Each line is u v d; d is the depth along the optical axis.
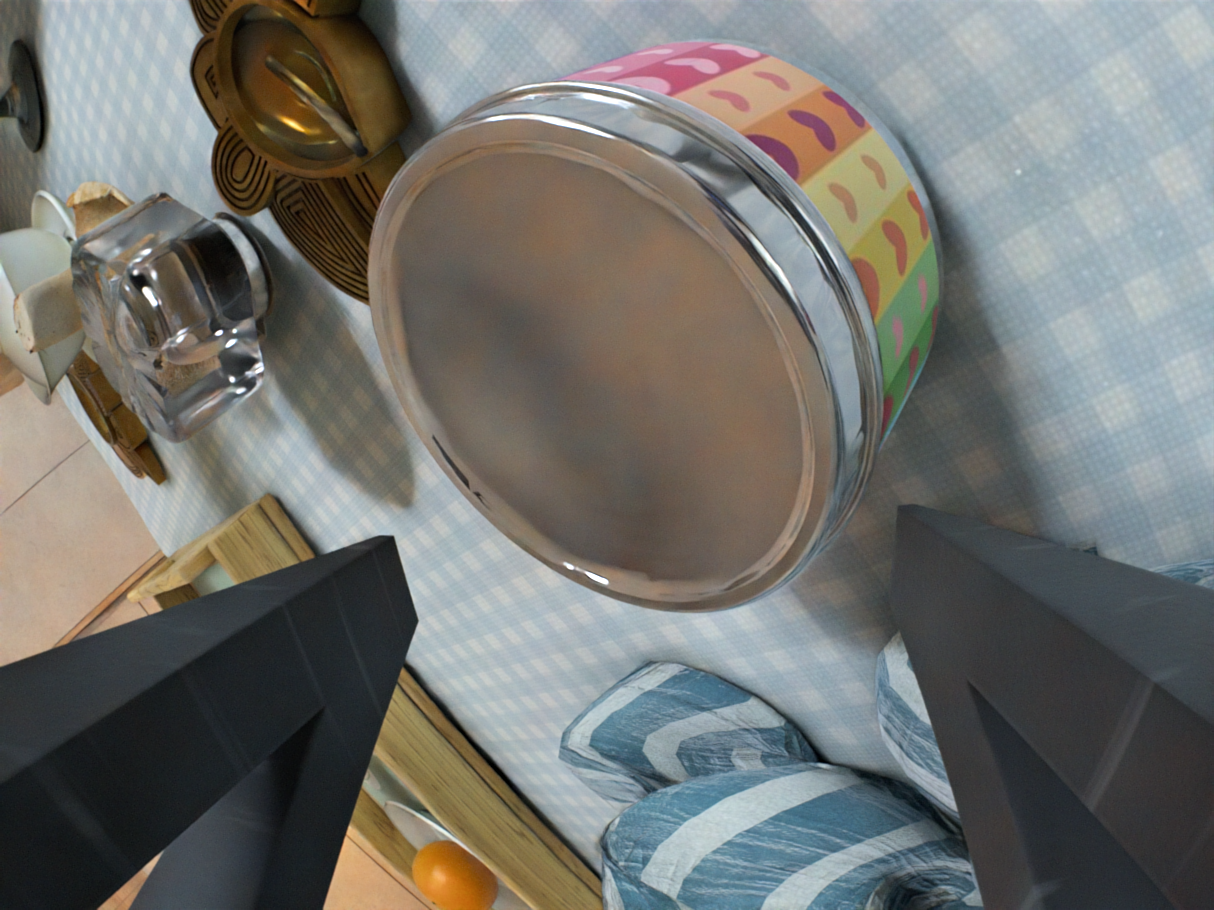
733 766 0.236
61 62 0.261
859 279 0.091
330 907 1.969
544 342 0.109
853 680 0.197
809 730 0.222
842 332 0.087
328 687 0.058
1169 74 0.081
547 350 0.110
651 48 0.116
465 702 0.364
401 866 0.602
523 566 0.258
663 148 0.082
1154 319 0.106
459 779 0.376
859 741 0.210
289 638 0.053
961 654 0.054
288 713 0.052
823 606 0.188
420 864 0.466
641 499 0.117
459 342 0.120
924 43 0.102
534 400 0.118
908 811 0.165
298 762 0.054
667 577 0.123
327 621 0.059
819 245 0.086
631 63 0.103
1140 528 0.128
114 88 0.245
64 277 0.246
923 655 0.062
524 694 0.319
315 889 0.052
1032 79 0.095
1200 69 0.077
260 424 0.317
